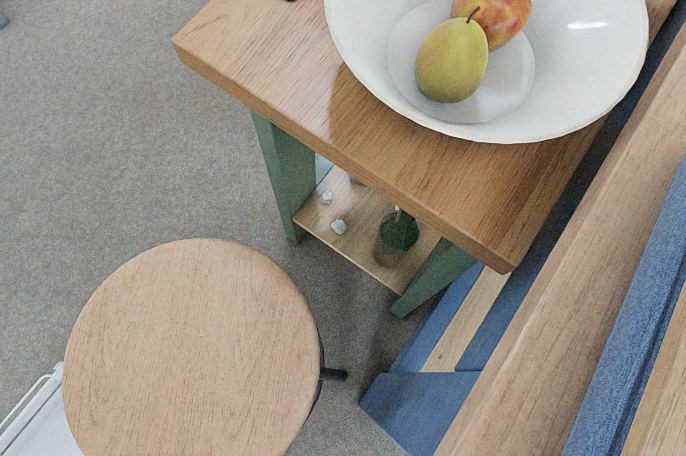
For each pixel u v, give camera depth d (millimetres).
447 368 848
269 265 611
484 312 883
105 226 1163
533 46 457
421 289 788
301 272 1140
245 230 1170
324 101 443
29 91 1279
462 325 874
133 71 1308
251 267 610
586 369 294
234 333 585
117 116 1262
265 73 451
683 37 396
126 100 1278
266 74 450
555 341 299
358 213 960
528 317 307
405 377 682
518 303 388
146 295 596
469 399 312
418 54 404
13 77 1291
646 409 229
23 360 1057
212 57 455
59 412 982
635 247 321
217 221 1175
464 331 870
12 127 1242
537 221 410
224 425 551
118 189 1195
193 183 1206
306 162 815
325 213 958
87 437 540
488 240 403
